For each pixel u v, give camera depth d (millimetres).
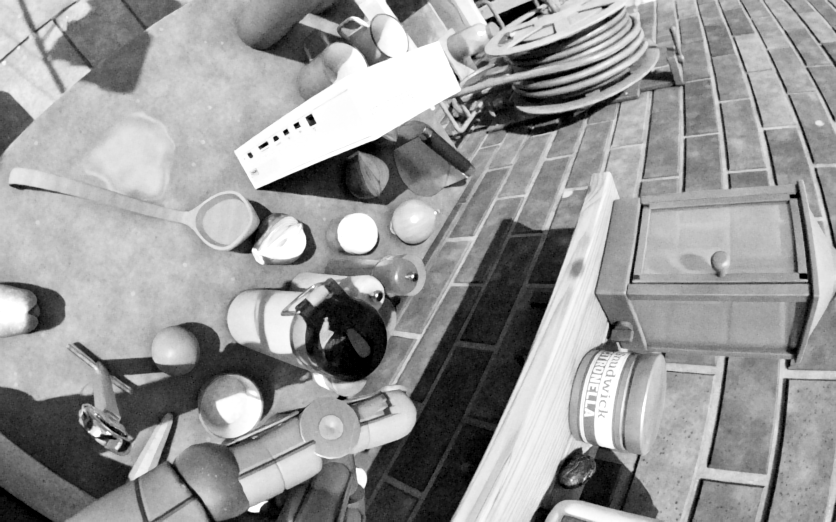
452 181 815
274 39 531
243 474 102
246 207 484
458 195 864
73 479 360
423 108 398
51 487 336
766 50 598
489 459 249
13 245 332
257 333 434
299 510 107
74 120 379
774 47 583
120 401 419
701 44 755
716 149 536
